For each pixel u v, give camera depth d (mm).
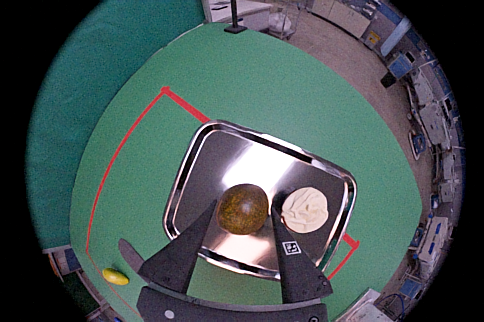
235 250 211
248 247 211
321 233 211
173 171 232
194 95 254
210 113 246
